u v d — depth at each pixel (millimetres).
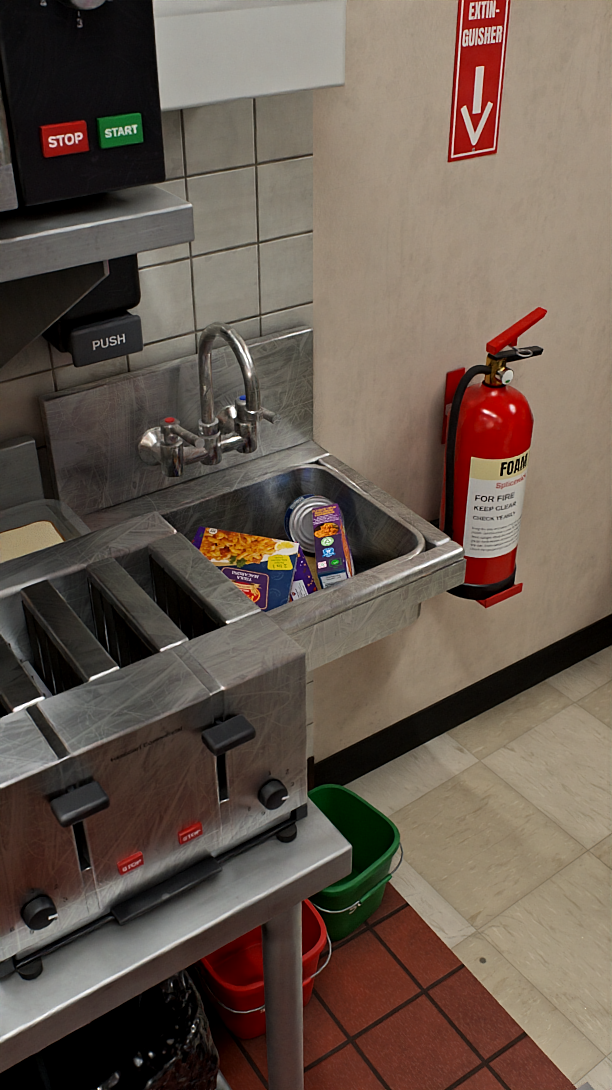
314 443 1686
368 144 1520
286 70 1224
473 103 1591
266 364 1570
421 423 1858
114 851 854
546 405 2035
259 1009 1666
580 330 1988
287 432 1657
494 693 2412
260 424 1618
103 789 791
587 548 2357
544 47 1621
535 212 1776
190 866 927
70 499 1484
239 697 853
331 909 1839
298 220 1512
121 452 1496
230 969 1865
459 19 1506
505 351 1756
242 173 1426
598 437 2183
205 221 1428
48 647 919
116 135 811
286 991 1088
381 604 1394
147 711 816
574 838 2113
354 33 1423
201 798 885
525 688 2472
